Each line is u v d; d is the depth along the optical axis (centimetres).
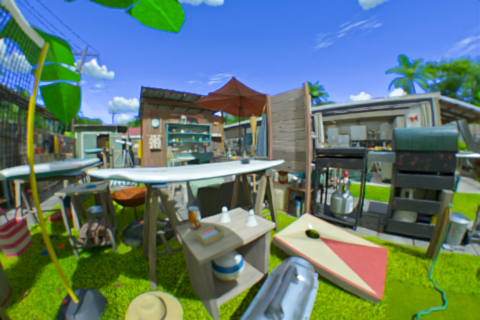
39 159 182.2
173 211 83.0
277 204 218.3
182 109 598.0
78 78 81.2
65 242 82.3
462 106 207.8
